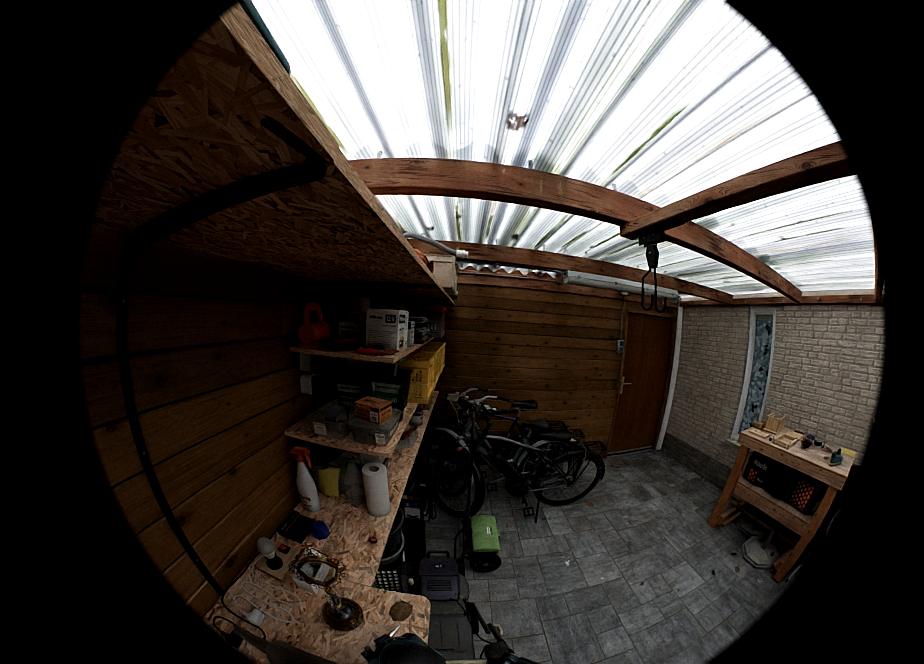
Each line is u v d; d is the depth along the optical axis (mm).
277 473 642
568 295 2798
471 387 2769
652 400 2967
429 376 1395
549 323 2794
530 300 2776
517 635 692
